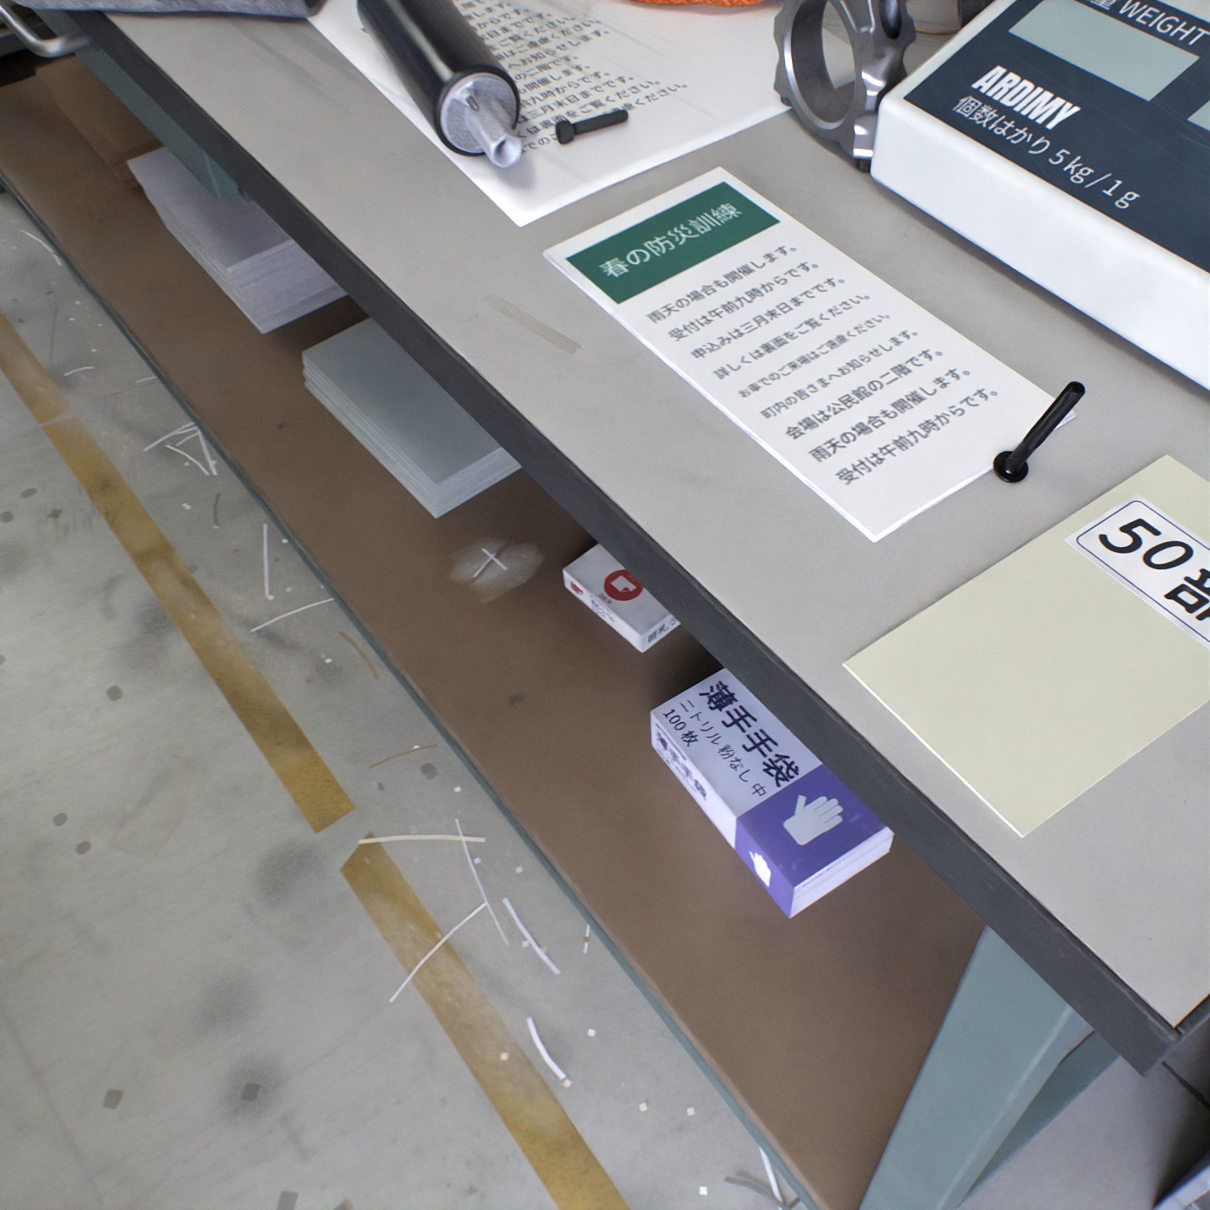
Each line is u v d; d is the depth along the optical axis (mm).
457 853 1297
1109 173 455
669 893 1086
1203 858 342
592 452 454
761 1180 1087
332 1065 1168
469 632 1280
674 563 419
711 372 474
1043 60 489
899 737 371
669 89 606
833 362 473
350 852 1305
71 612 1533
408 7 582
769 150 570
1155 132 457
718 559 418
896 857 1097
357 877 1286
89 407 1770
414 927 1248
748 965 1042
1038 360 471
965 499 429
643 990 1074
